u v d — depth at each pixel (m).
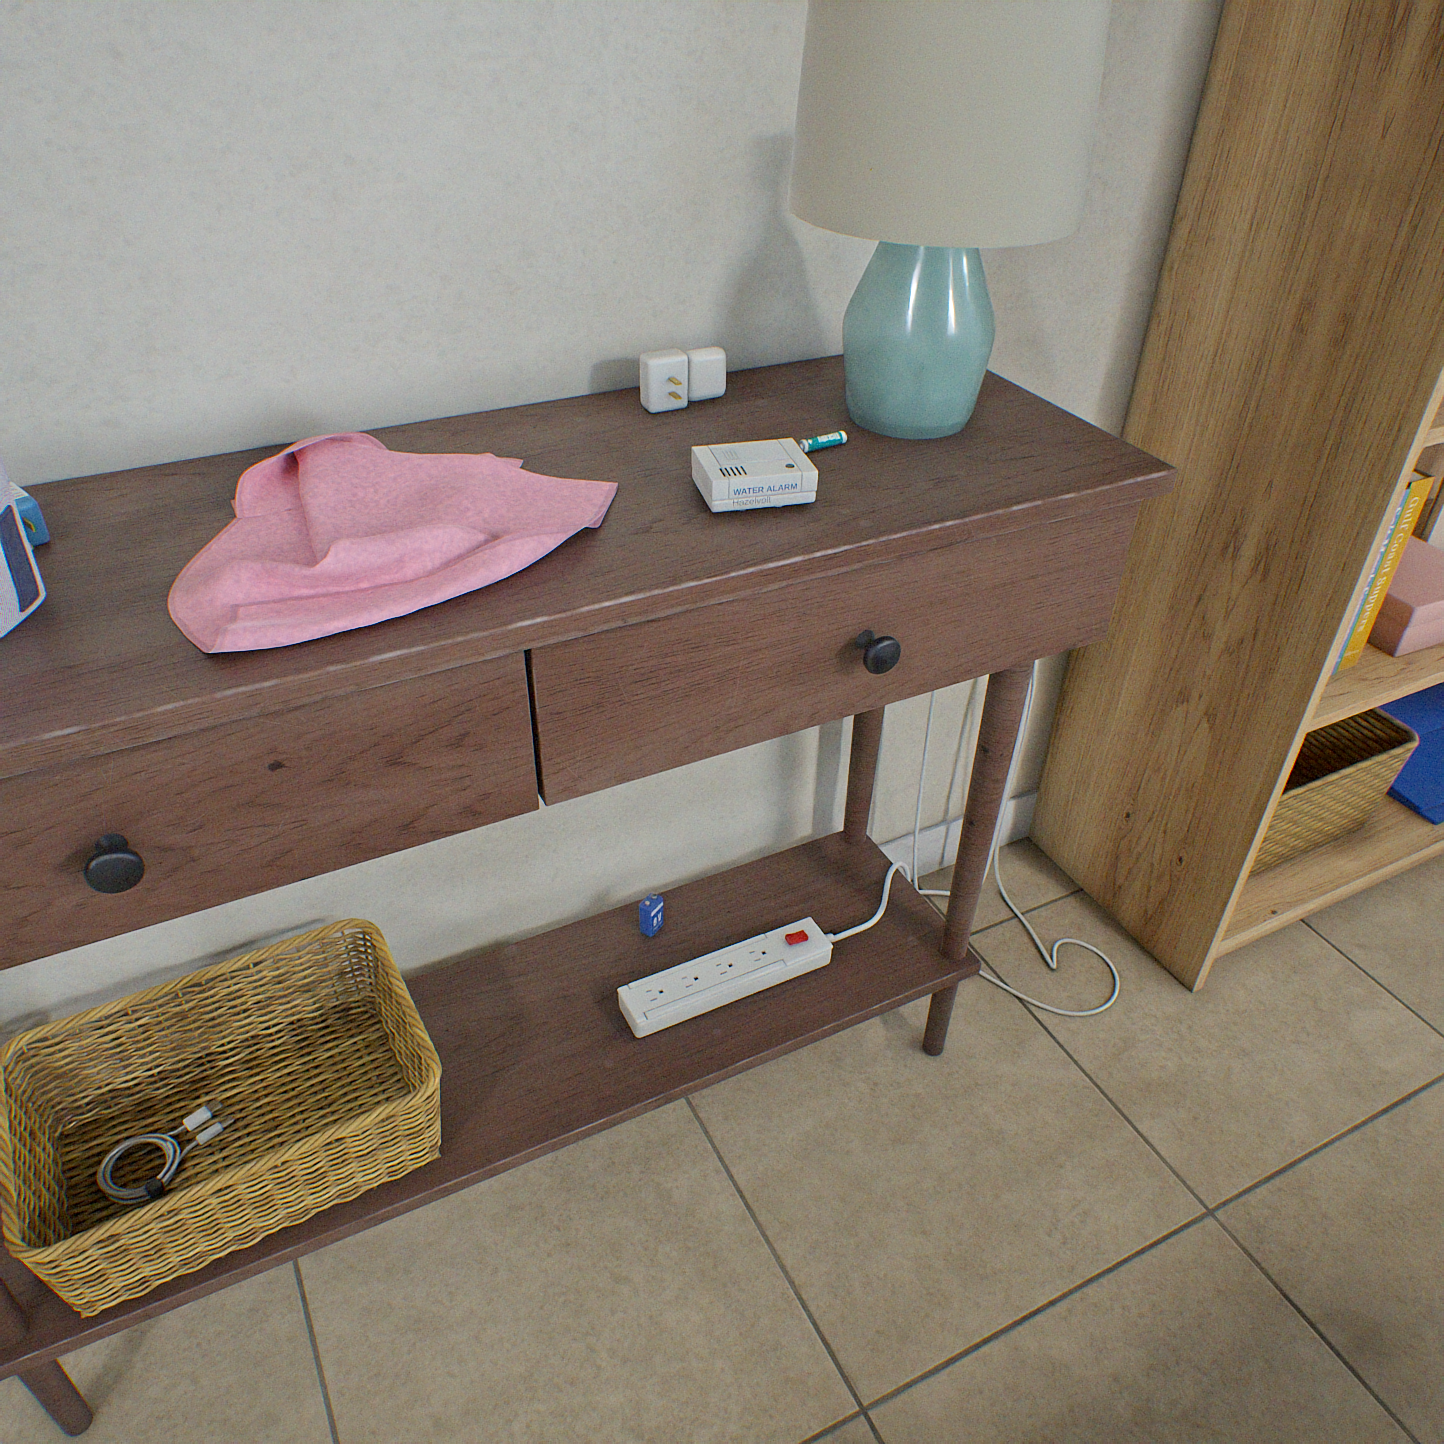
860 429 0.974
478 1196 1.266
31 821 0.653
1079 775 1.612
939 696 1.492
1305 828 1.550
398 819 0.774
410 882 1.251
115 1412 1.079
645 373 0.972
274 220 0.840
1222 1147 1.335
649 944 1.329
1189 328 1.246
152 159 0.785
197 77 0.771
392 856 1.219
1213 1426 1.092
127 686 0.651
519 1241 1.226
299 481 0.851
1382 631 1.398
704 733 0.863
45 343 0.815
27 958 0.701
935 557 0.873
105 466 0.878
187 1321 1.149
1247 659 1.294
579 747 0.813
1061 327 1.244
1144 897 1.556
